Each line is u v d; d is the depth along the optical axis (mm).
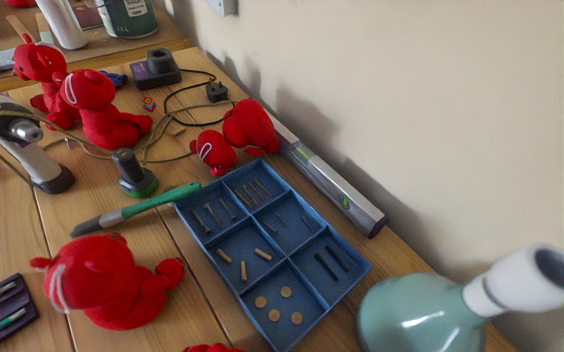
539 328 361
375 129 436
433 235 437
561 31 227
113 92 466
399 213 477
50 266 258
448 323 246
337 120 499
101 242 270
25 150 399
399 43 342
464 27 280
